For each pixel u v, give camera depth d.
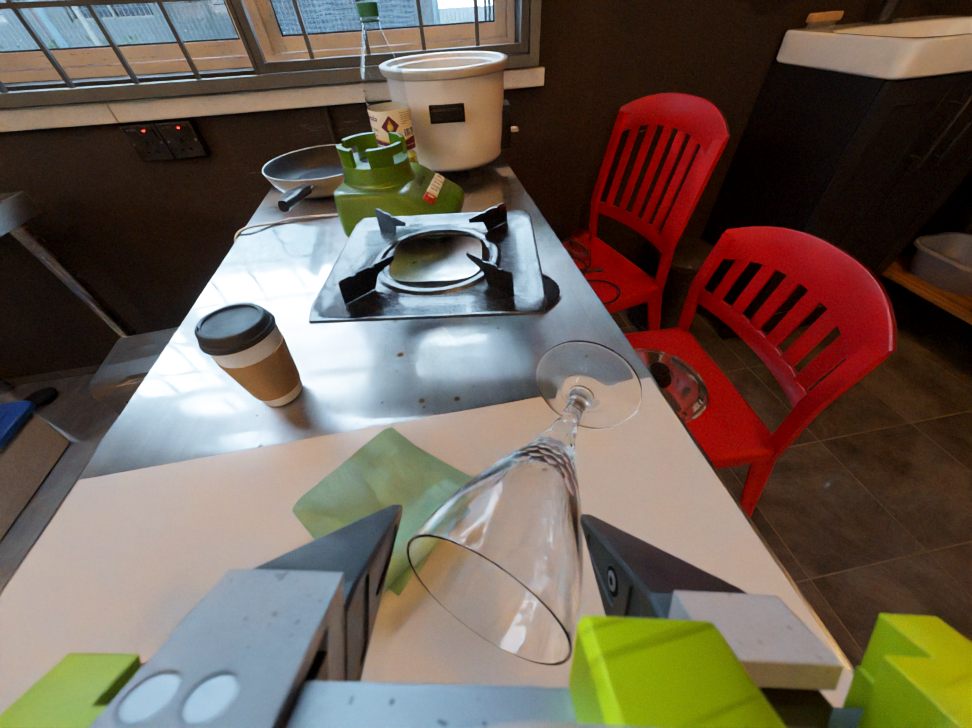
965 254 1.487
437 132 0.764
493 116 0.786
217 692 0.052
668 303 1.468
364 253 0.461
